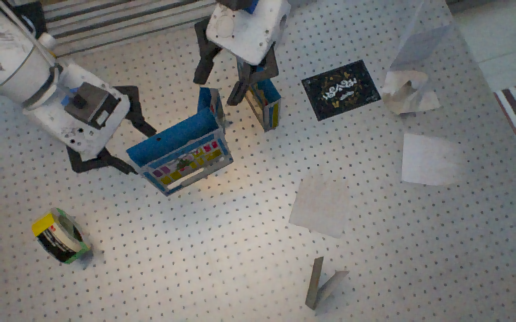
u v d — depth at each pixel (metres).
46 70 0.436
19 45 0.415
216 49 0.584
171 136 0.596
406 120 0.954
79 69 0.476
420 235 0.877
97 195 0.917
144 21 1.001
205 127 0.626
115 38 0.994
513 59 1.842
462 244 0.870
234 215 0.897
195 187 0.918
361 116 0.959
